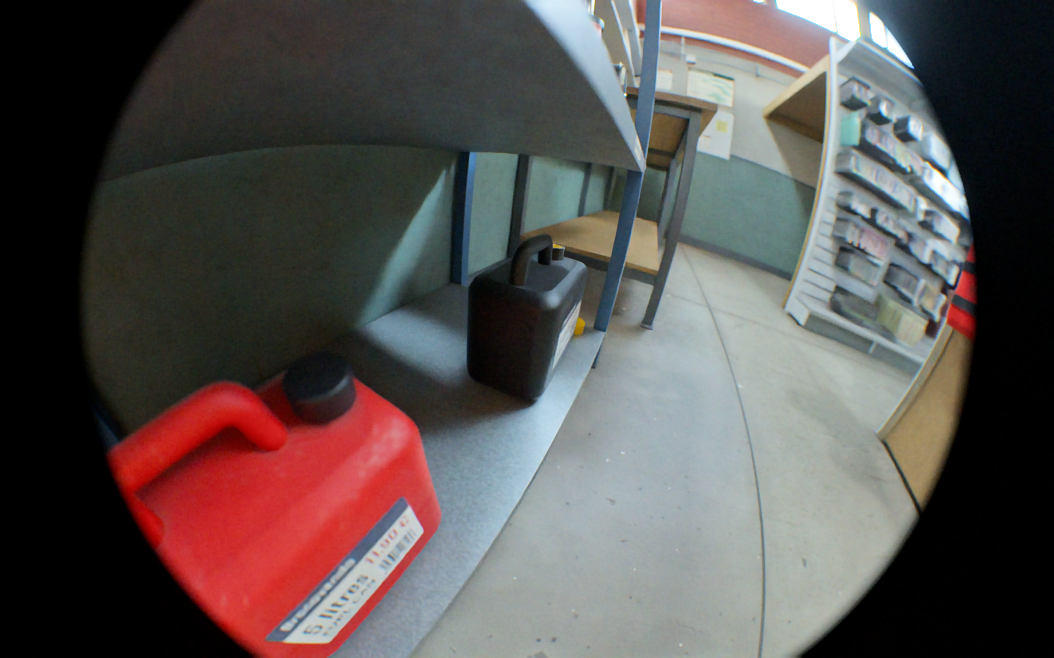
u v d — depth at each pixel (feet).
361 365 1.518
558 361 1.646
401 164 1.799
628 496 1.311
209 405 0.236
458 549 0.714
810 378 2.408
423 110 0.597
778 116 6.407
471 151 2.161
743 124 7.436
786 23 4.183
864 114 2.071
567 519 1.178
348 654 0.238
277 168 0.987
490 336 1.372
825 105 3.919
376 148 1.545
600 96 0.387
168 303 0.573
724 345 3.061
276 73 0.197
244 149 0.711
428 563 0.638
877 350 2.940
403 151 1.765
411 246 2.199
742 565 0.756
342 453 0.425
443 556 0.677
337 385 0.480
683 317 3.697
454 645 0.505
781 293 6.237
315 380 0.471
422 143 1.519
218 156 0.650
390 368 1.552
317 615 0.213
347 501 0.357
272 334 1.220
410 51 0.239
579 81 0.330
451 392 1.471
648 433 1.777
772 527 0.912
